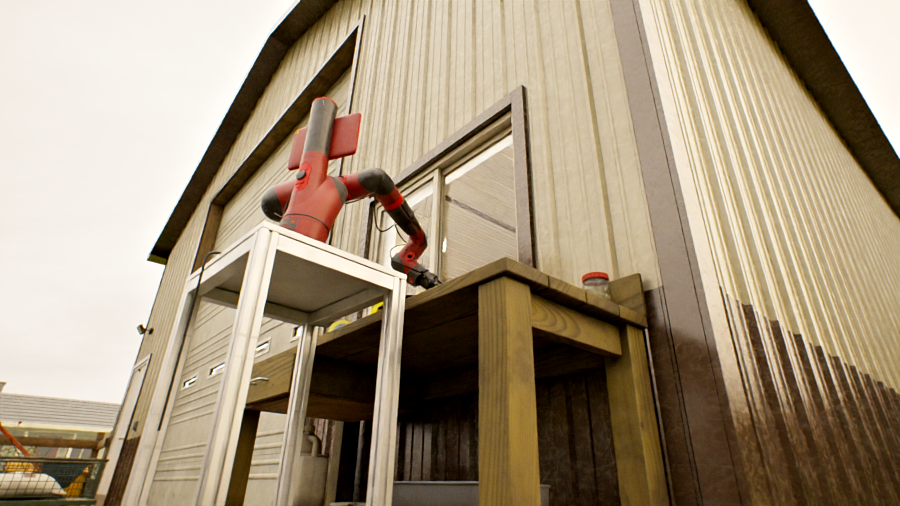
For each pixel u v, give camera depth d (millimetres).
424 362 1883
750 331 1569
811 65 4738
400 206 2001
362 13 4673
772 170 2581
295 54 6347
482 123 2478
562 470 1554
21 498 2618
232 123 7434
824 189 3591
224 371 941
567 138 2010
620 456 1298
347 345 1693
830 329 2286
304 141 1598
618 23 1957
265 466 3650
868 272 3627
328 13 5682
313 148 1485
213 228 7394
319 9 5773
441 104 2917
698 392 1296
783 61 4374
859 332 2651
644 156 1663
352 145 1502
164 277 8755
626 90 1841
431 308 1337
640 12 1885
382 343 1223
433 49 3231
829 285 2570
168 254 9128
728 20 3253
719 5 3156
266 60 6813
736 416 1234
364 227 3127
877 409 2332
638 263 1581
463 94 2748
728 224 1747
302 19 6043
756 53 3594
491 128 2460
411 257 2132
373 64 3960
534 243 1962
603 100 1922
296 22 6134
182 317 1290
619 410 1340
